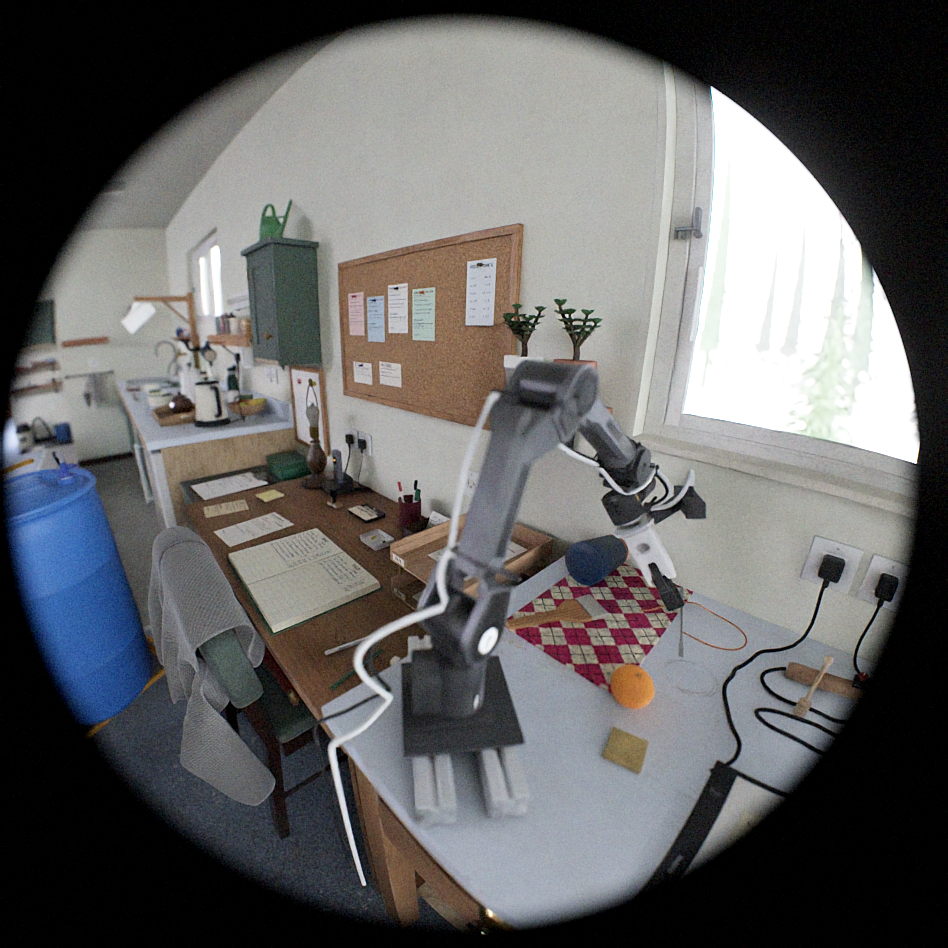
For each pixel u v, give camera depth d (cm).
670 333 76.6
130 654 126.5
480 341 104.1
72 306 347.1
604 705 52.7
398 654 79.5
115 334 386.4
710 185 65.0
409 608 93.3
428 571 90.6
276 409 220.7
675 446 74.7
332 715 46.3
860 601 56.7
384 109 112.7
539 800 40.4
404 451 142.2
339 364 162.7
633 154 68.3
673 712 51.1
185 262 337.6
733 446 72.6
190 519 131.8
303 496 154.6
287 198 169.0
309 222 158.4
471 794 41.0
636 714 51.1
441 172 102.7
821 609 61.8
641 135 66.2
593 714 51.4
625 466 62.7
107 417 401.3
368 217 129.4
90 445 394.9
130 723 127.4
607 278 78.4
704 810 37.2
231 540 119.6
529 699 53.8
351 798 114.2
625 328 78.2
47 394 475.9
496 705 47.6
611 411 83.4
